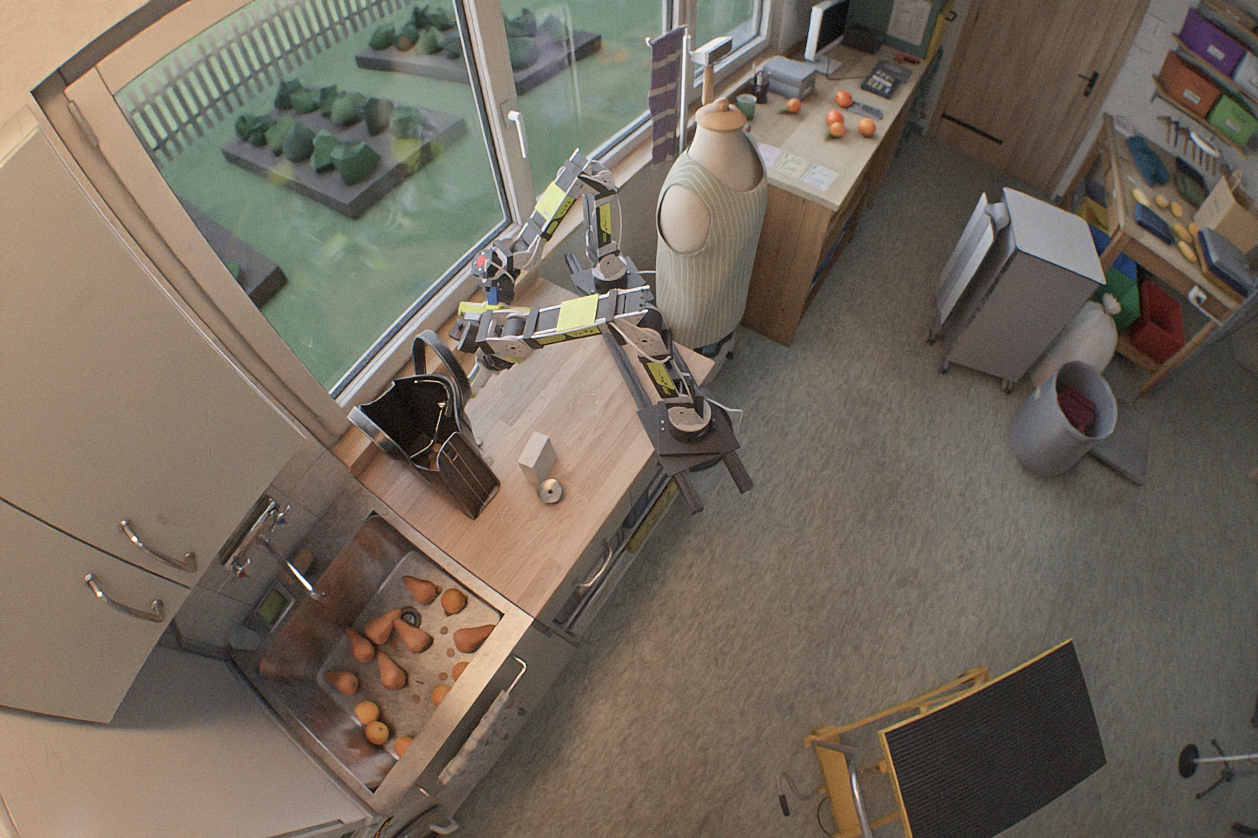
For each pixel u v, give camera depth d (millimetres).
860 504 2194
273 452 663
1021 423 2195
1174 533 2024
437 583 1421
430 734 1000
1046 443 2014
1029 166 3239
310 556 1161
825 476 2260
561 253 1691
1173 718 1561
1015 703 1209
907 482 2237
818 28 2058
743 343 2600
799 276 2185
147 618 484
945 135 3500
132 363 414
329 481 1228
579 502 1272
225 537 628
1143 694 1652
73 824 273
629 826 1592
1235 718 1470
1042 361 2334
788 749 1723
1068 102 2674
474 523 1245
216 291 769
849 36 2476
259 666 1103
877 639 1914
